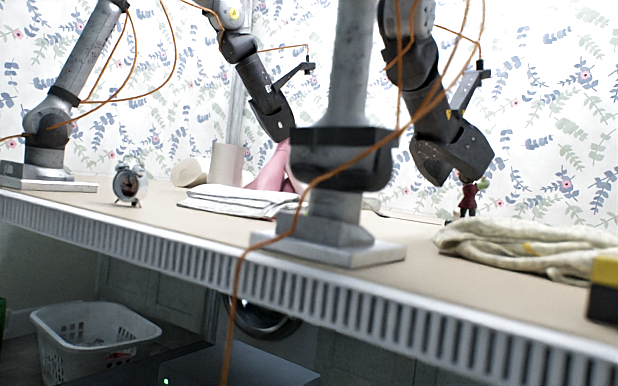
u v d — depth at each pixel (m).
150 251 0.590
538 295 0.481
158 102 1.635
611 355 0.329
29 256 2.360
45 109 0.888
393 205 1.542
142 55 1.564
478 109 1.399
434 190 1.467
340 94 0.542
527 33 1.331
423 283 0.467
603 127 1.229
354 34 0.532
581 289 0.546
